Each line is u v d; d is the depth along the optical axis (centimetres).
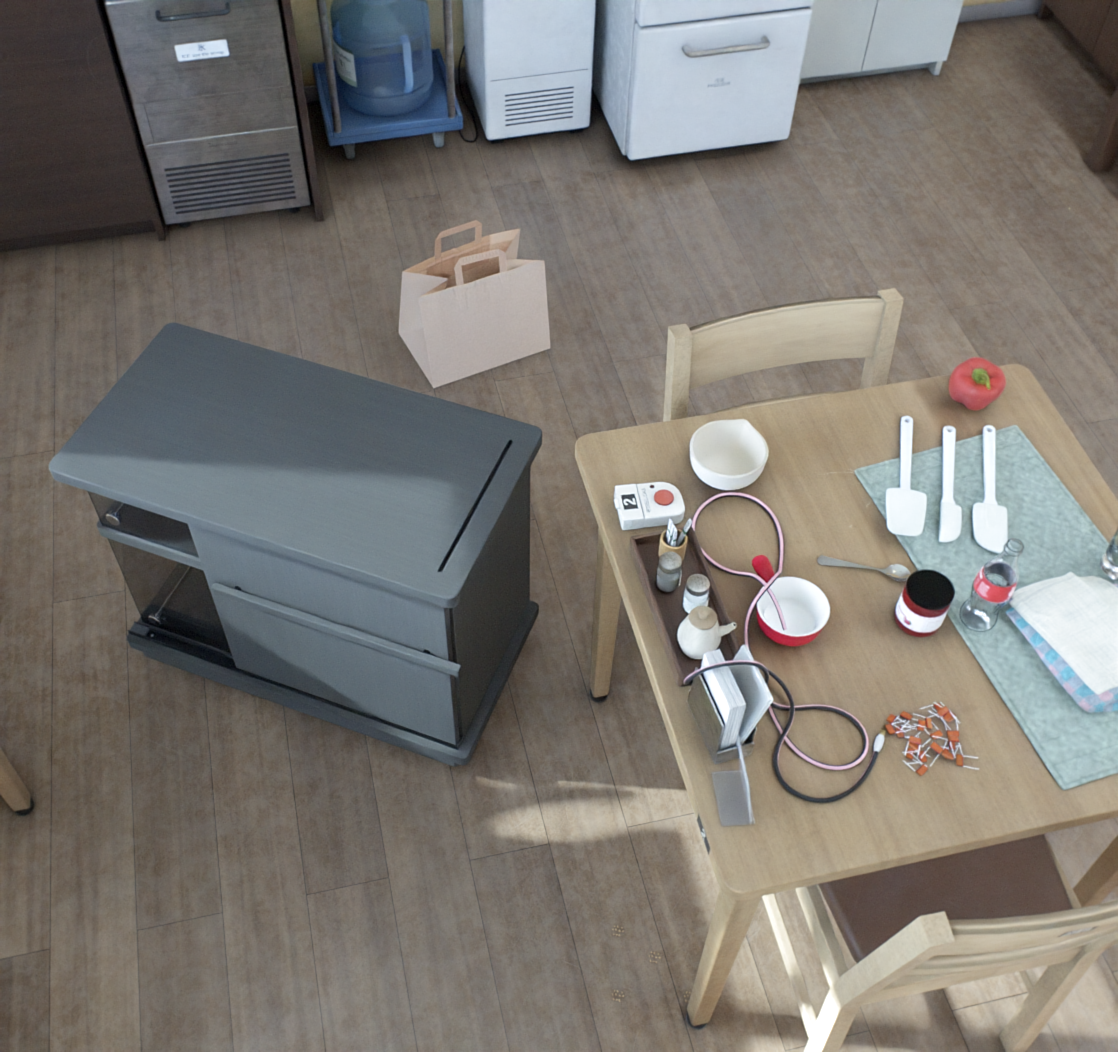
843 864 155.1
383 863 230.8
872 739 165.9
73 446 211.2
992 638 175.3
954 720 167.7
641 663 257.8
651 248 339.8
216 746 245.6
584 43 347.7
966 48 401.9
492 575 219.9
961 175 360.4
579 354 314.2
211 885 228.0
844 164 363.5
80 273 332.6
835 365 312.1
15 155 310.0
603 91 369.2
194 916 224.4
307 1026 212.7
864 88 387.7
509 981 217.5
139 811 237.0
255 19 296.5
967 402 200.6
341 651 222.7
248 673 243.1
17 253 337.6
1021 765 163.6
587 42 347.7
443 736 233.0
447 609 200.6
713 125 352.4
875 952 158.6
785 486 193.1
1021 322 322.0
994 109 380.9
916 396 205.2
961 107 381.5
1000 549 183.8
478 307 299.7
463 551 197.7
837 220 347.5
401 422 214.8
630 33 332.0
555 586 269.8
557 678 255.5
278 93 315.0
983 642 174.9
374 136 351.2
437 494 204.9
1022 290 329.7
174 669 256.5
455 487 205.8
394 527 200.6
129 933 222.5
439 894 227.1
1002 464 195.4
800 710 168.6
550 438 296.5
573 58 350.6
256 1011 214.2
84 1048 210.3
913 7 369.2
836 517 189.3
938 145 369.4
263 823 235.6
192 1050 210.2
